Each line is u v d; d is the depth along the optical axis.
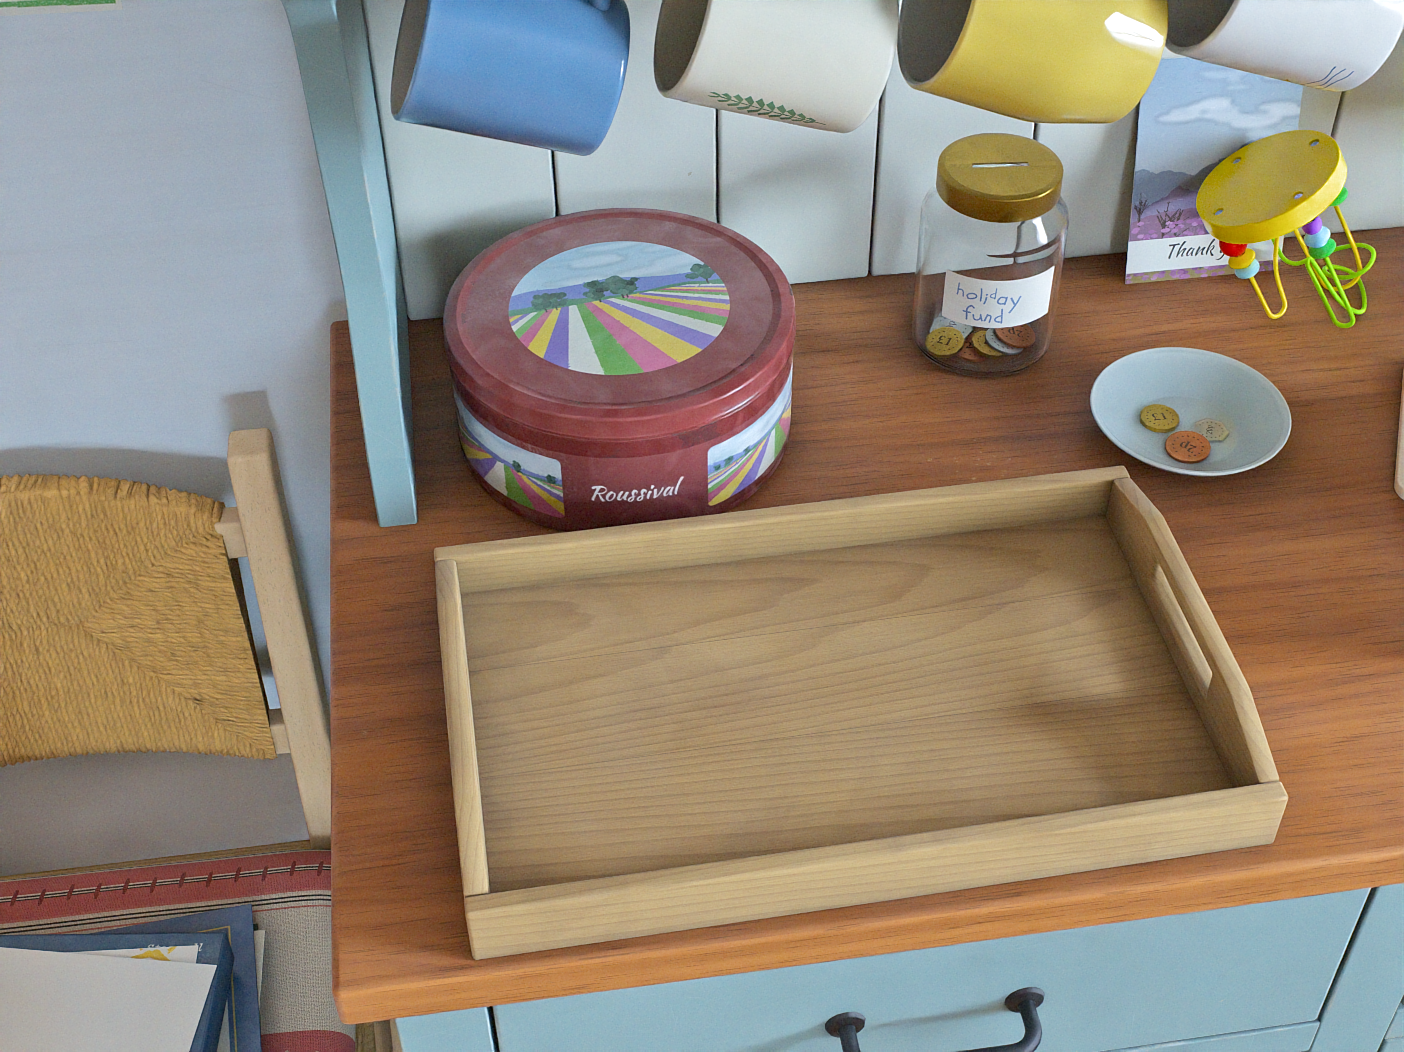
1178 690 0.930
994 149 1.080
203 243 1.153
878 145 1.137
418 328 1.168
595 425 0.967
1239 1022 1.017
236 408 1.246
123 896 1.325
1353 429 1.089
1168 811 0.842
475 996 0.835
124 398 1.226
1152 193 1.164
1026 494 1.003
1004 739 0.908
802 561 1.000
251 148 1.113
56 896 1.327
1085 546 1.006
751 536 0.990
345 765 0.912
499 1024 0.909
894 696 0.929
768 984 0.919
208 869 1.345
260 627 1.390
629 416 0.965
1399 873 0.880
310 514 1.320
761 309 1.031
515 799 0.884
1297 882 0.872
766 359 0.998
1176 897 0.865
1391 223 1.235
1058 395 1.114
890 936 0.851
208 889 1.329
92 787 1.486
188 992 1.196
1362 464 1.066
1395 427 1.090
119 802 1.504
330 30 0.825
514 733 0.914
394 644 0.971
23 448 1.242
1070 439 1.084
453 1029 0.906
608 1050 0.940
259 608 1.247
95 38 1.049
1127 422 1.084
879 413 1.103
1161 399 1.102
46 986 1.199
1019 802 0.880
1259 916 0.944
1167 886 0.858
